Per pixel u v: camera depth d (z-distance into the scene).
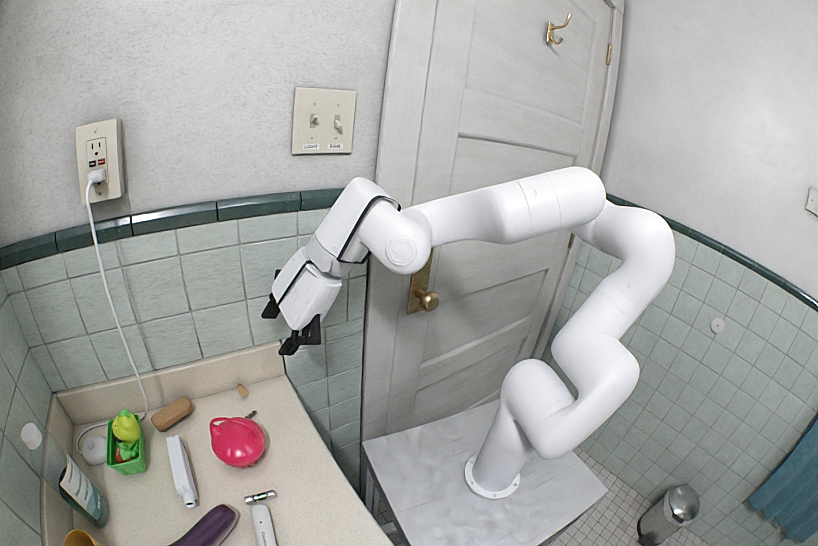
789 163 0.558
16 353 0.251
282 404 0.616
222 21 0.352
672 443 1.062
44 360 0.328
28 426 0.184
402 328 0.896
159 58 0.321
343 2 0.445
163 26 0.298
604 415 0.392
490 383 1.448
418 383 1.064
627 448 1.260
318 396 0.800
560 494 0.579
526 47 0.741
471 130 0.746
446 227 0.526
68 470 0.224
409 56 0.548
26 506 0.128
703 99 0.786
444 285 0.926
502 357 1.399
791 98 0.467
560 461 0.662
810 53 0.303
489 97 0.732
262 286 0.590
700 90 0.783
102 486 0.317
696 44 0.721
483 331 1.194
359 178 0.442
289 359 0.698
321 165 0.573
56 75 0.212
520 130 0.847
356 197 0.426
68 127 0.266
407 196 0.694
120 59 0.280
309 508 0.429
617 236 0.422
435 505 0.556
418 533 0.497
